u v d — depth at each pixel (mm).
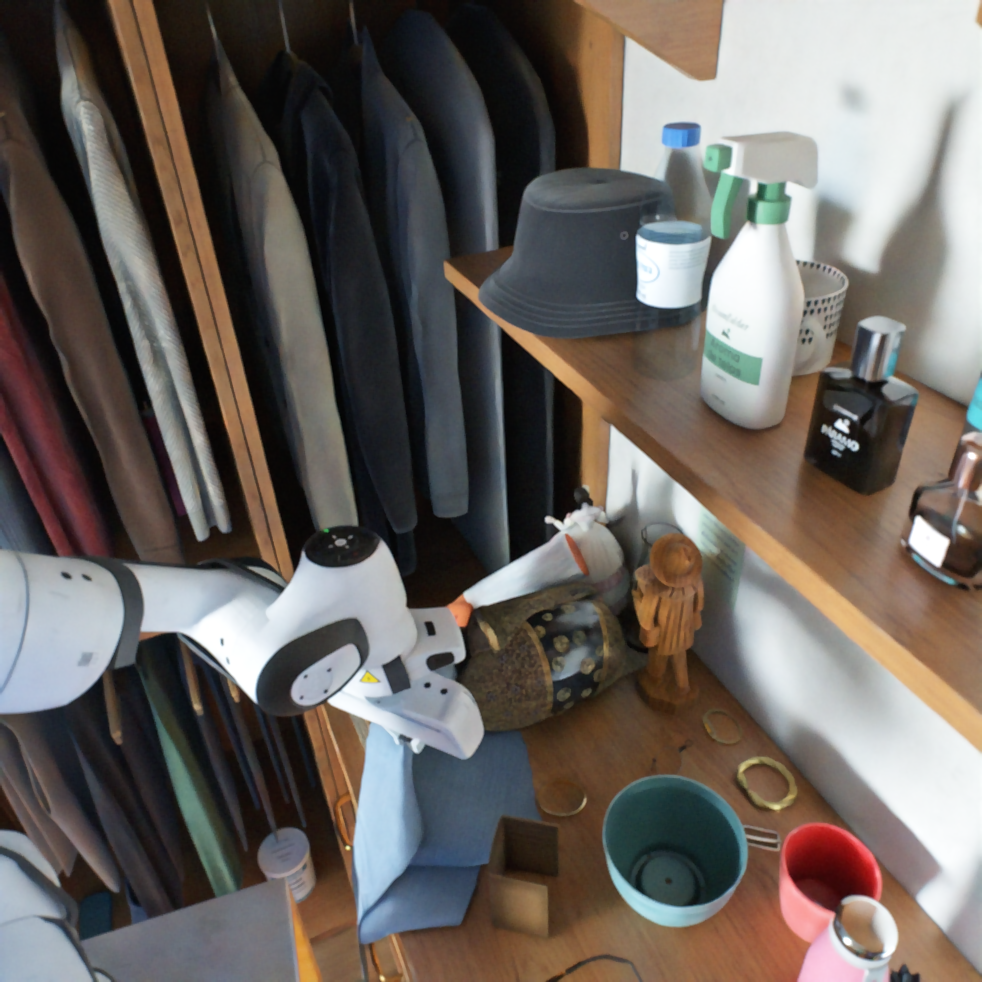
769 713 1147
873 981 734
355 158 1044
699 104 938
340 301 1092
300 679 718
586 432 1403
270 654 711
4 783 1446
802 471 646
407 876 1003
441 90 1109
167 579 731
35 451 1058
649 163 1059
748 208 627
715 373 706
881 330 563
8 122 874
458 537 1769
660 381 777
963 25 631
